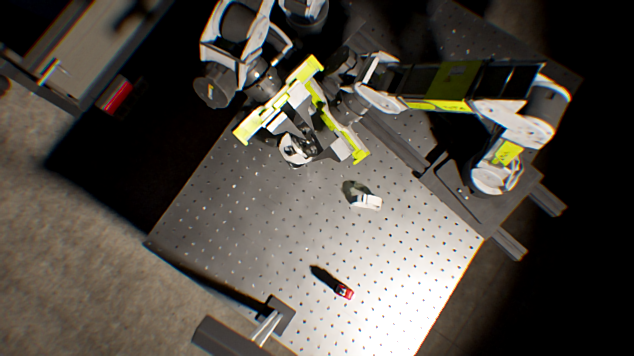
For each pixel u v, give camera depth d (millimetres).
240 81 778
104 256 1878
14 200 1915
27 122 1967
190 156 1942
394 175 1116
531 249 1877
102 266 1872
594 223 1892
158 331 1831
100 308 1846
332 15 1126
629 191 1913
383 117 1138
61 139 1955
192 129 1960
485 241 1882
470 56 1162
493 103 662
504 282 1857
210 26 745
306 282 1077
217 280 1078
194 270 1082
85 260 1876
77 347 1823
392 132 1101
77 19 1294
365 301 1070
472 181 999
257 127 865
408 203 1105
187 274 1081
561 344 1819
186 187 1113
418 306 1068
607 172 1925
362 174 1116
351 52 860
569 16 2034
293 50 1122
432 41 1170
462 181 1056
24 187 1923
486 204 1052
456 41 1169
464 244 1089
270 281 1089
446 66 757
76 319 1840
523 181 1060
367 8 1184
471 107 697
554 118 666
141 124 1965
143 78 1745
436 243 1090
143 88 1785
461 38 1170
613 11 2036
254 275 1080
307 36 1099
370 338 1060
